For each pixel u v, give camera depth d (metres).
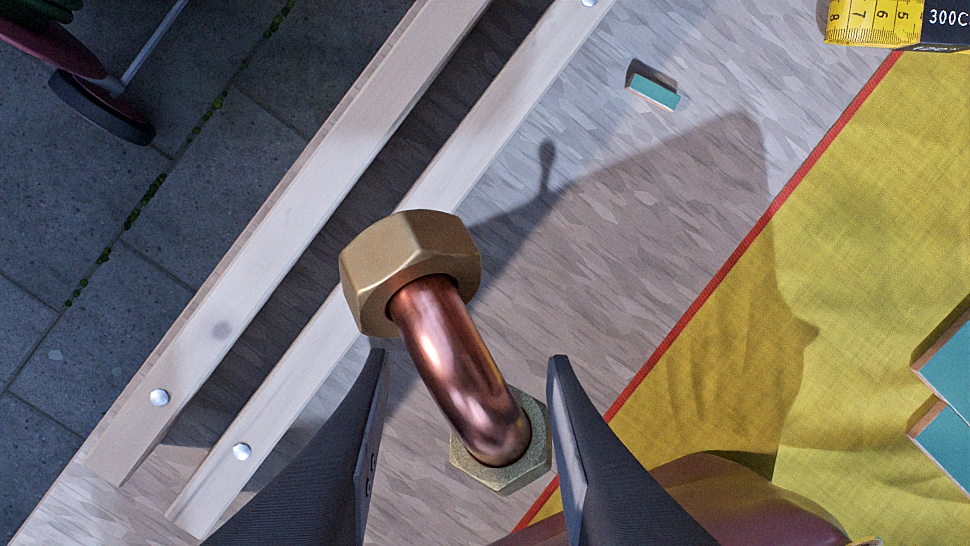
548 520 0.350
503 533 0.358
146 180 1.142
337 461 0.134
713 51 0.335
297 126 1.154
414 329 0.160
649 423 0.356
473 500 0.354
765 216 0.348
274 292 0.331
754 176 0.346
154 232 1.154
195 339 0.285
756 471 0.366
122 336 1.171
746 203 0.347
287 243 0.283
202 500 0.294
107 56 1.112
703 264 0.349
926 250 0.358
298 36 1.135
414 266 0.159
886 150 0.349
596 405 0.353
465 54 0.325
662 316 0.351
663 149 0.339
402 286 0.165
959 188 0.355
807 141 0.346
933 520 0.379
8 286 1.143
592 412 0.157
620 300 0.347
